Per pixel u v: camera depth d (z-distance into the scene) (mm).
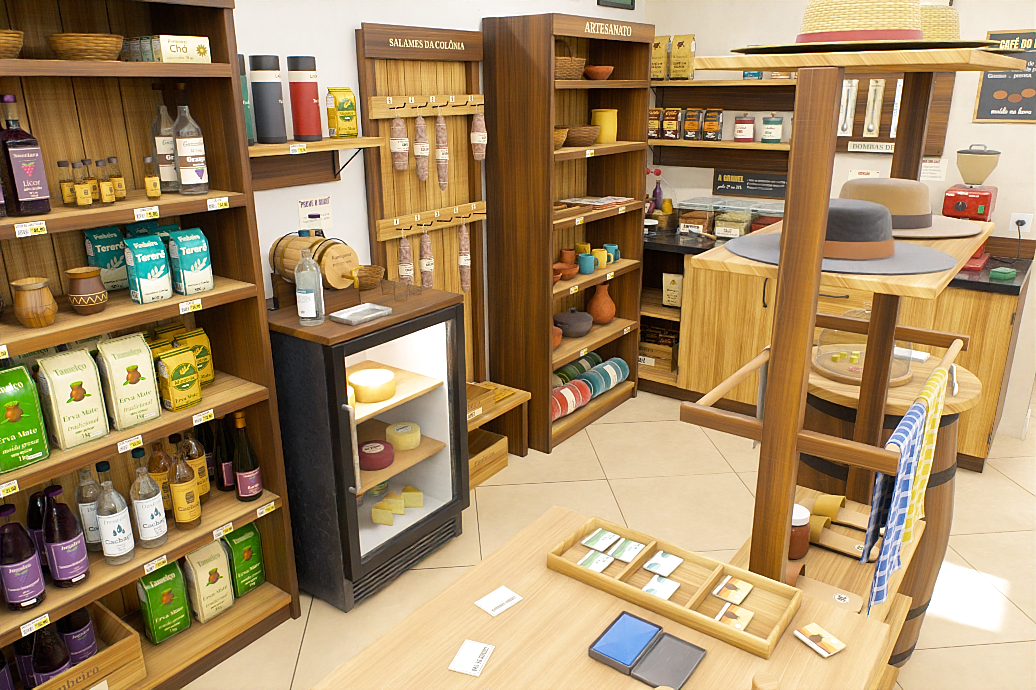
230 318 2357
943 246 1472
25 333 1797
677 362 4518
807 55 1161
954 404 2023
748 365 1673
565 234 4152
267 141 2455
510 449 3749
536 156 3348
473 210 3439
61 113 2056
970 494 3351
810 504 2036
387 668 1143
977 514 3195
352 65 2841
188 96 2194
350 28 2803
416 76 3094
